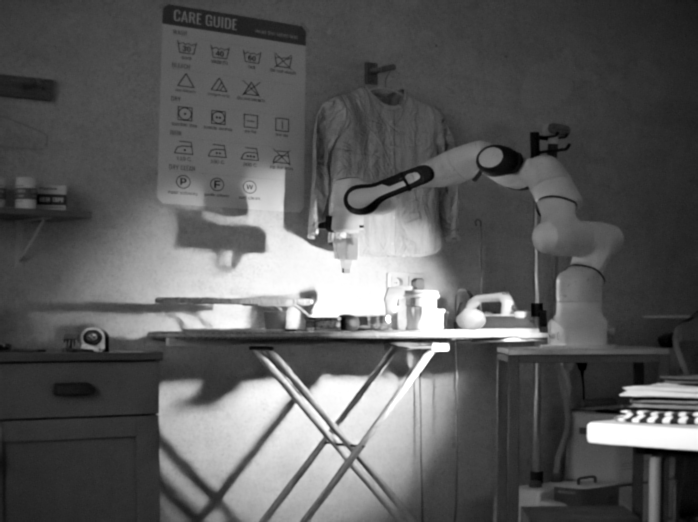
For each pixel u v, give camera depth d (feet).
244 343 11.623
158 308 12.582
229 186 13.114
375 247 13.752
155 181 12.613
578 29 16.350
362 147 13.705
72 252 12.054
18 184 11.272
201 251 12.898
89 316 12.134
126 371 10.757
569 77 16.202
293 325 13.529
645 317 16.451
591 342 10.871
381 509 14.131
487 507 15.078
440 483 14.655
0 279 11.611
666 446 6.400
